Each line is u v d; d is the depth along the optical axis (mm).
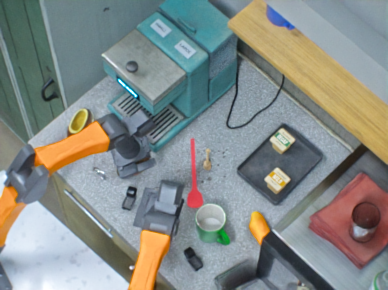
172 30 2693
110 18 2821
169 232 2356
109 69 2698
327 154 2875
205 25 2692
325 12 573
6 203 2539
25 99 3348
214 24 2693
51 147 2487
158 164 2864
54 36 2661
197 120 2920
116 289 2745
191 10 2712
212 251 2759
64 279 2757
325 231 2420
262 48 2427
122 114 2884
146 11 2954
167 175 2851
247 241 2770
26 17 2697
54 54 2739
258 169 2854
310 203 2502
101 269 2769
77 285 2750
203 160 2869
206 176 2849
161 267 2741
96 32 2818
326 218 2430
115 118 2572
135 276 2298
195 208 2810
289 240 2463
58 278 2758
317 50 2425
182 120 2882
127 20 2905
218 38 2676
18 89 3329
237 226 2788
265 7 2475
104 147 2548
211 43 2669
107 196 2825
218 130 2907
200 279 2726
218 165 2862
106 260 3427
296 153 2874
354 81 2390
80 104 2943
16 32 2880
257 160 2865
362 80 586
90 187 2836
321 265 2436
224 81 2875
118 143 2562
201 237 2741
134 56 2661
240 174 2826
